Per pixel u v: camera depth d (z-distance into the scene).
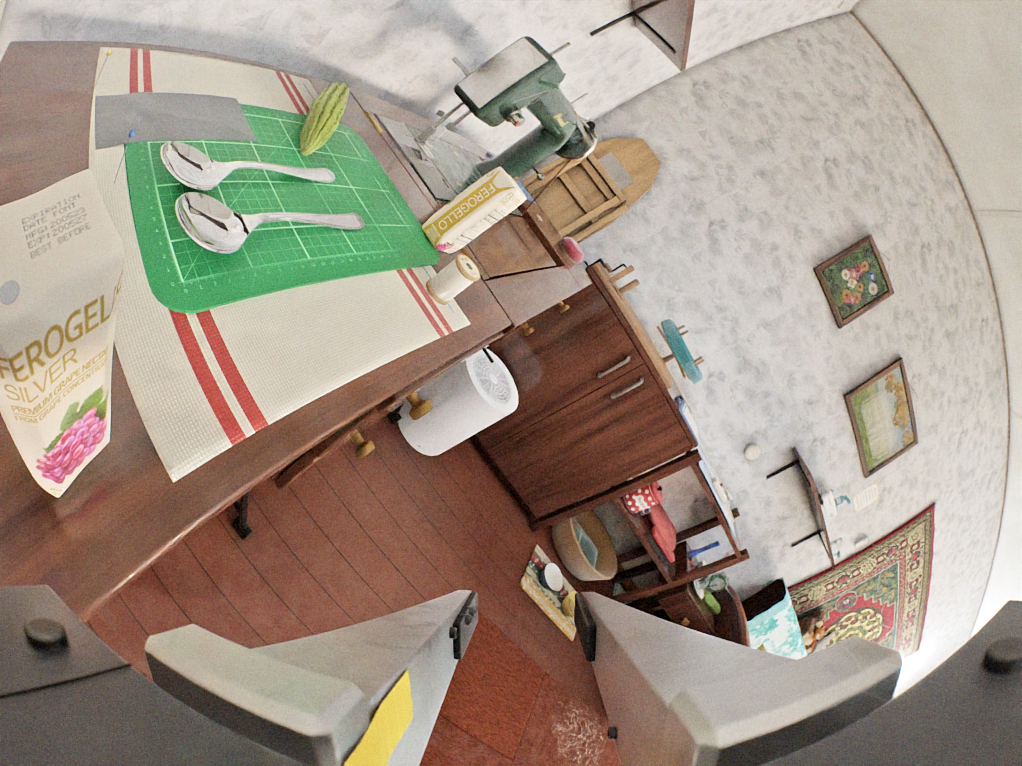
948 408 1.189
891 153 0.932
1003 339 0.921
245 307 0.172
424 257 0.358
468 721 0.856
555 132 0.614
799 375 1.435
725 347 1.498
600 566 1.836
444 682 0.070
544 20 0.582
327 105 0.260
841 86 0.899
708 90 1.133
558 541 1.673
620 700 0.054
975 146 0.547
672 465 1.348
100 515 0.071
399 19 0.407
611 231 1.470
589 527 1.910
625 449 1.371
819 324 1.338
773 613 1.580
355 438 0.442
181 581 0.498
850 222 1.142
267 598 0.654
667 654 0.052
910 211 0.997
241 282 0.172
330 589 0.803
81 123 0.063
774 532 1.702
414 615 0.078
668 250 1.434
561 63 0.803
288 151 0.245
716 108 1.156
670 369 1.596
